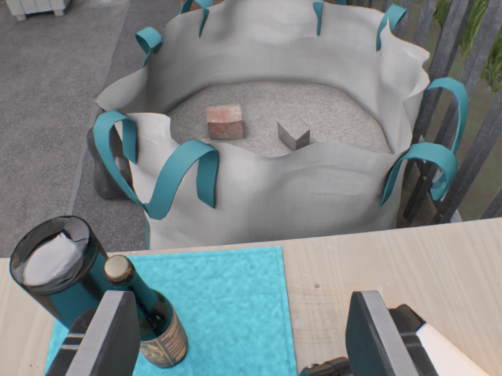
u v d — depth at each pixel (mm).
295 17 1226
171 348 449
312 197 834
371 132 1307
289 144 1237
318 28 1258
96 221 1560
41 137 1876
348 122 1339
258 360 509
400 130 1007
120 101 942
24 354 511
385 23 1105
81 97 2070
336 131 1314
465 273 591
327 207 852
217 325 541
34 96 2090
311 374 418
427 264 603
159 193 742
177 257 610
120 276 335
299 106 1390
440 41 1099
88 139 1554
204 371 500
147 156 894
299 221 892
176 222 986
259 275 591
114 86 921
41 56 2347
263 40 1349
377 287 580
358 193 798
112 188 1577
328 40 1299
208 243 967
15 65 2294
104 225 1548
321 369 424
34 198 1634
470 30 2413
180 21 1164
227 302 563
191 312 553
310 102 1407
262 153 1250
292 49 1337
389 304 563
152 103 1278
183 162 680
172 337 436
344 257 614
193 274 591
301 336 535
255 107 1386
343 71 1386
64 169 1740
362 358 100
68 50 2377
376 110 1331
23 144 1845
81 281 424
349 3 1914
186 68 1311
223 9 1192
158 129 839
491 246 621
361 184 773
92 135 1538
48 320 544
